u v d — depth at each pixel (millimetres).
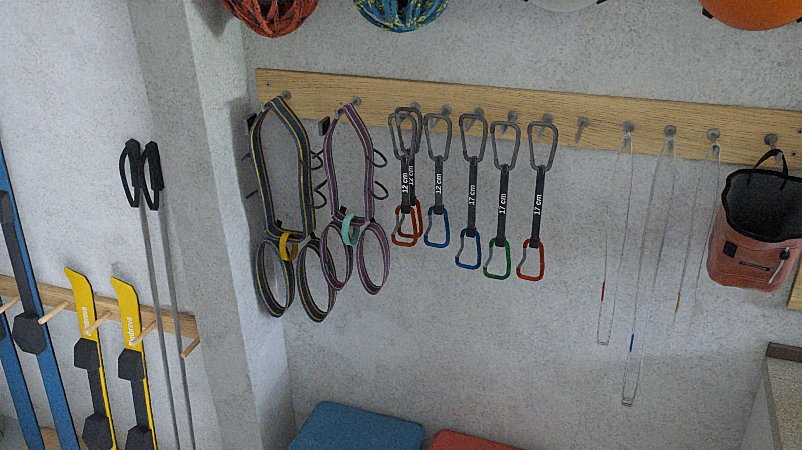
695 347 1392
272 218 1537
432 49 1280
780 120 1119
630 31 1147
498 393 1632
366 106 1366
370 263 1575
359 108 1374
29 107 1707
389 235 1519
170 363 2010
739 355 1367
